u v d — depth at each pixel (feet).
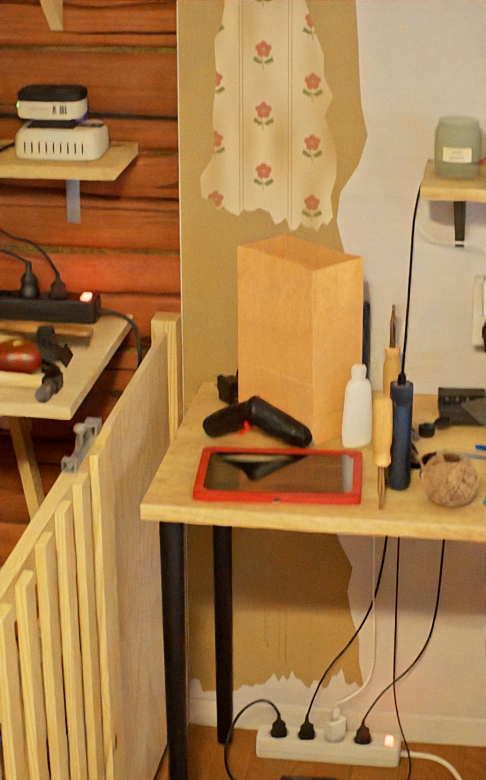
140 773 9.790
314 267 9.302
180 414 10.141
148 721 9.948
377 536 10.325
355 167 9.499
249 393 9.457
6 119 9.862
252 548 10.487
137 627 9.503
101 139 9.401
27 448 10.279
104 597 8.395
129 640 9.310
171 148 9.785
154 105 9.694
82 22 9.570
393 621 10.525
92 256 10.127
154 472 9.742
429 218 9.542
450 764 10.547
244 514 8.425
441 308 9.727
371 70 9.281
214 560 10.309
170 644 8.861
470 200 8.835
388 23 9.169
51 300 9.963
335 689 10.773
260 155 9.558
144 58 9.618
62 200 9.991
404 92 9.298
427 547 10.300
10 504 10.805
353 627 10.583
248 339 9.344
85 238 10.059
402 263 9.665
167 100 9.669
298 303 8.975
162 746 10.421
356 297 9.069
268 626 10.675
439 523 8.290
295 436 9.055
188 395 10.174
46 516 7.478
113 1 9.501
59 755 7.640
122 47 9.642
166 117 9.707
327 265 9.218
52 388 8.906
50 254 10.169
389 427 8.241
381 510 8.428
